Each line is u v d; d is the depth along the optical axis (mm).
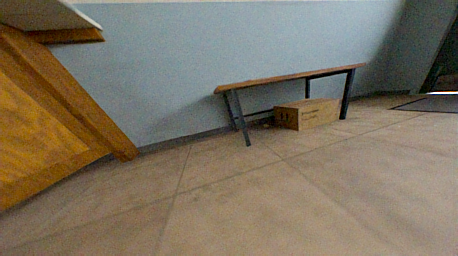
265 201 296
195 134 836
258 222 252
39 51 464
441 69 876
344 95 675
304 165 398
